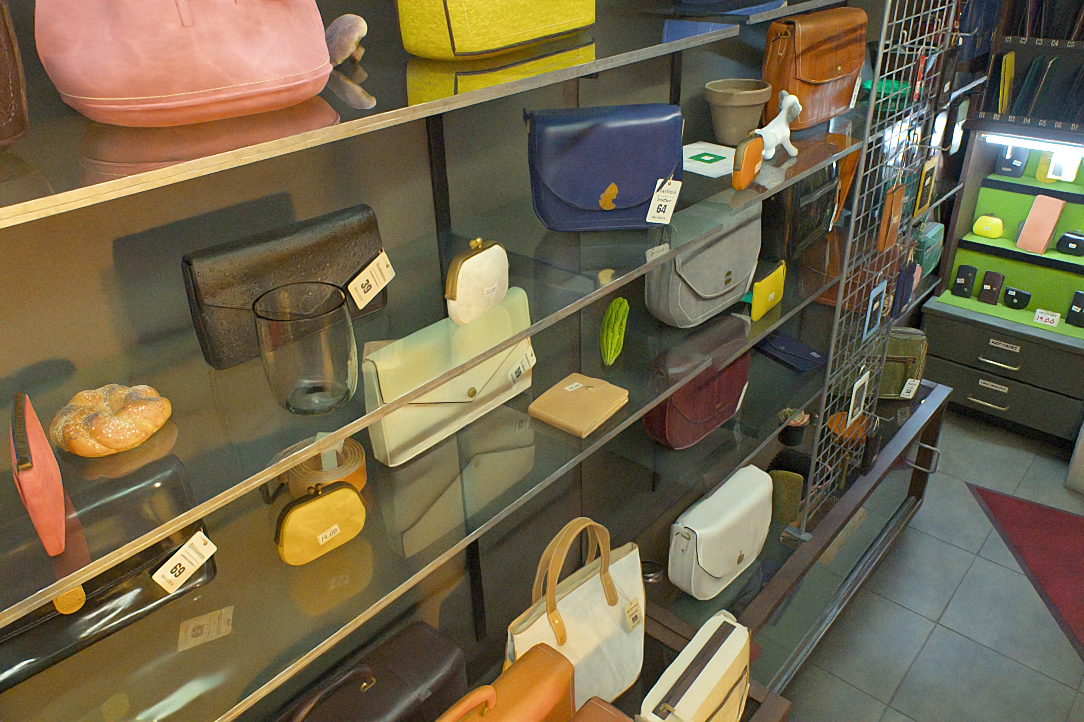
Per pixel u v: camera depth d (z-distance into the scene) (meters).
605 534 1.331
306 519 0.834
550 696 1.082
